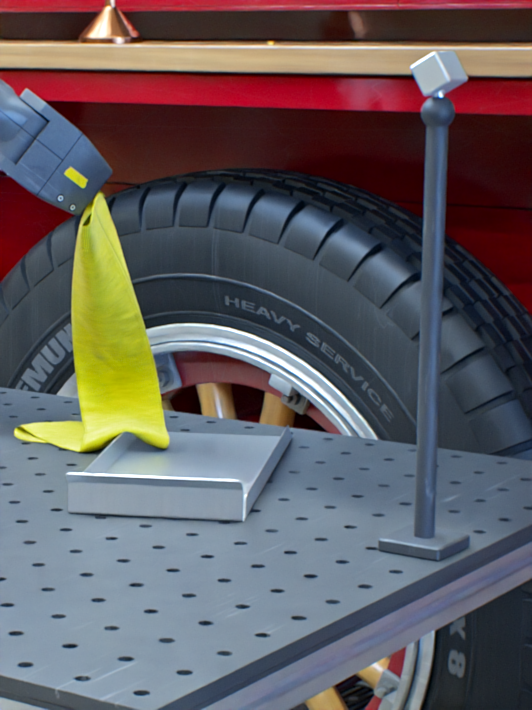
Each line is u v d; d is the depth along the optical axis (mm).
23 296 2624
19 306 2632
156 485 1825
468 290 2264
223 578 1638
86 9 2549
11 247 2968
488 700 2262
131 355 2125
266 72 2243
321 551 1717
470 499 1895
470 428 2219
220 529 1792
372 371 2286
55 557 1705
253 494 1867
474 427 2214
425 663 2327
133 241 2485
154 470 2017
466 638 2270
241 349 2424
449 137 2460
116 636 1489
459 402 2221
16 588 1614
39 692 1386
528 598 2211
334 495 1914
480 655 2259
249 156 2661
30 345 2629
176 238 2439
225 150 2685
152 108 2753
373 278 2268
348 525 1804
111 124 2805
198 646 1464
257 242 2362
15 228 2956
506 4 2167
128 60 2367
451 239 2359
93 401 2149
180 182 2455
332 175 2581
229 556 1704
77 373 2148
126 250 2493
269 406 2485
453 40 2433
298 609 1552
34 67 2466
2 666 1423
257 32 2618
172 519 1829
